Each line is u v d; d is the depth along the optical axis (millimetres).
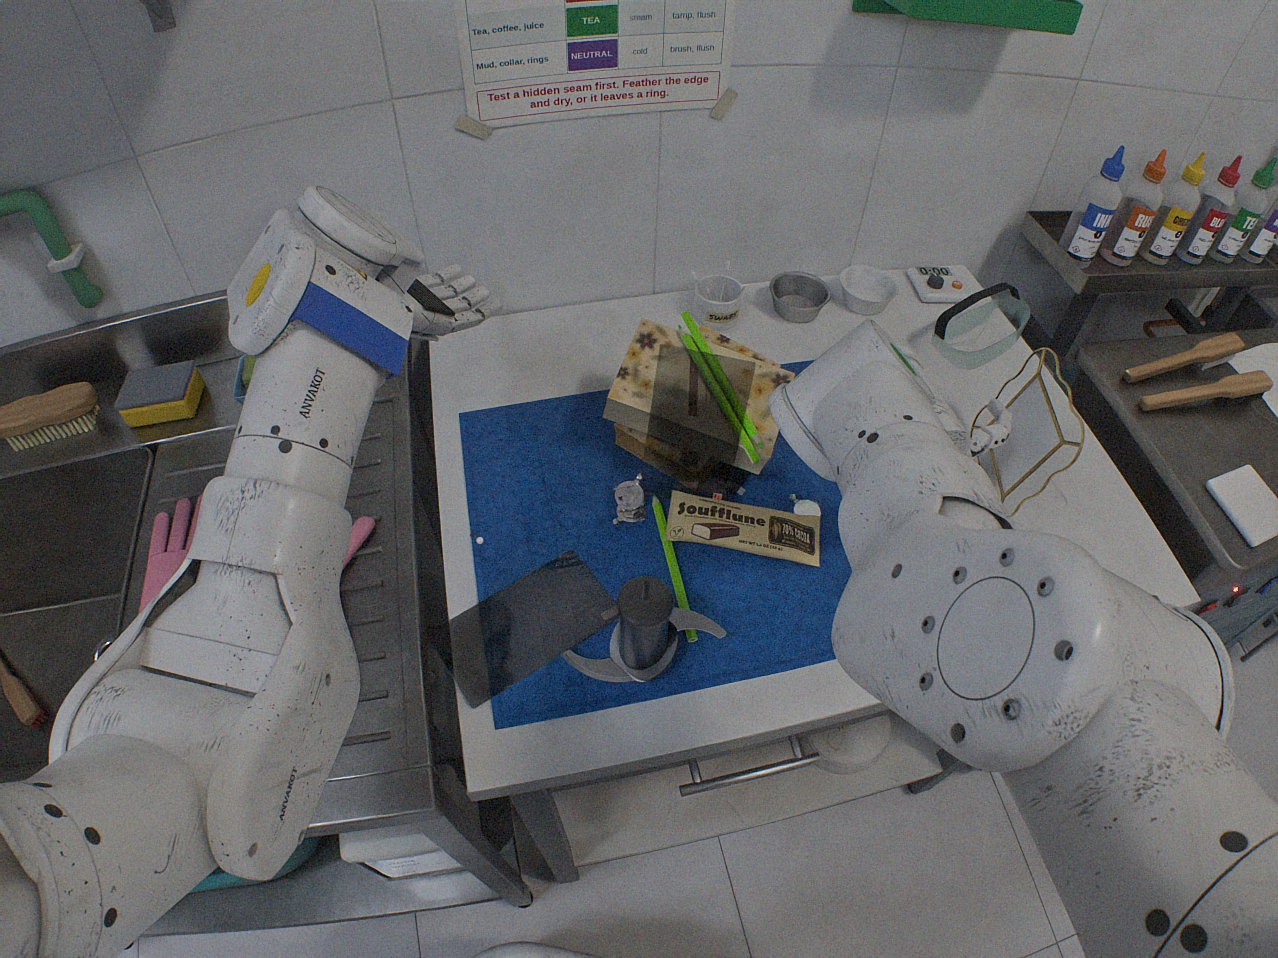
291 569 377
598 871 1348
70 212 696
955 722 250
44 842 206
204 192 736
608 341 949
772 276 1034
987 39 778
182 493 777
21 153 623
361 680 651
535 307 989
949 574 282
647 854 1369
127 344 837
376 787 586
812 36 751
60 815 224
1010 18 658
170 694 325
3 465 795
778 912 1299
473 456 826
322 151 741
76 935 204
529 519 774
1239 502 738
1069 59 811
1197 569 765
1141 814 189
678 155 849
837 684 669
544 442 839
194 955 1195
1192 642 247
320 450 408
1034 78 831
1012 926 1257
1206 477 776
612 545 756
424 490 1137
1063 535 772
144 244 761
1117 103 875
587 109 776
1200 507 748
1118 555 755
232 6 587
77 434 826
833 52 771
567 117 779
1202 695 239
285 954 1217
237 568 372
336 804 575
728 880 1338
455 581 732
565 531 766
